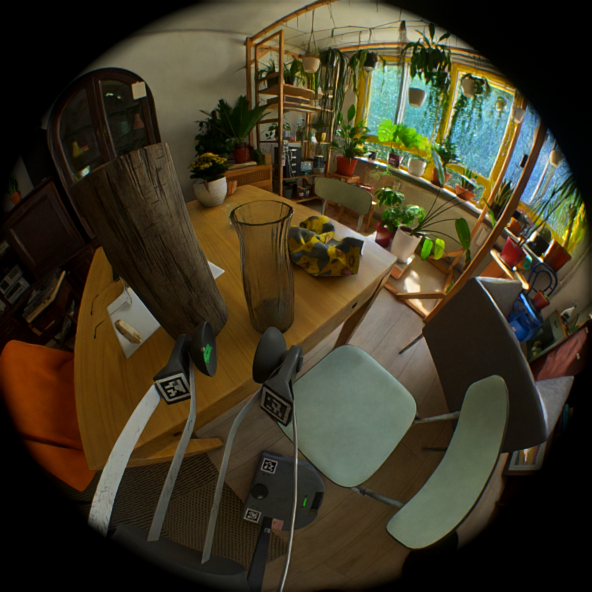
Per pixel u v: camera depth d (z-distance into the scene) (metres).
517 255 0.707
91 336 0.262
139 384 0.222
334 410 0.453
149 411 0.067
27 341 0.550
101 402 0.180
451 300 0.603
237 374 0.256
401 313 1.243
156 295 0.173
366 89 1.244
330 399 0.476
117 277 0.388
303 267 0.418
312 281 0.391
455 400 0.494
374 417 0.430
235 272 0.405
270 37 0.574
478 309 0.454
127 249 0.123
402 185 1.673
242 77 1.053
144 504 0.332
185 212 0.165
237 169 1.442
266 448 0.687
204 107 1.134
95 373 0.212
